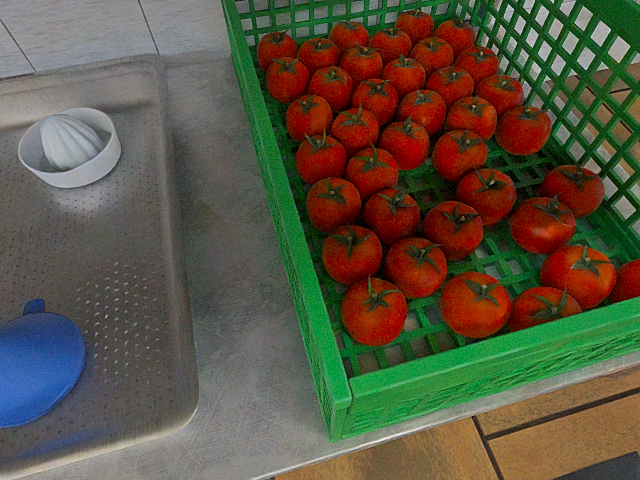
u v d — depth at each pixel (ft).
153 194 1.766
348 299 1.296
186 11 2.157
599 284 1.293
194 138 1.950
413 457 1.880
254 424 1.270
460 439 1.917
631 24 1.331
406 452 1.891
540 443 1.903
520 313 1.276
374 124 1.710
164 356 1.386
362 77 1.952
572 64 1.604
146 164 1.861
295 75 1.868
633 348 1.307
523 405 1.993
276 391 1.322
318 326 0.754
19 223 1.693
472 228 1.417
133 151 1.906
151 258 1.594
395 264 1.351
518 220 1.480
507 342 0.733
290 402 1.303
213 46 2.351
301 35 2.437
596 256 1.343
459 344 1.362
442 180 1.737
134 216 1.704
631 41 1.354
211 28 2.264
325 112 1.755
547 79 3.299
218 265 1.576
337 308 1.433
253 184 1.791
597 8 1.436
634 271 1.326
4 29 2.006
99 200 1.752
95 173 1.764
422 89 1.942
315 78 1.871
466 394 1.217
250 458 1.220
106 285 1.534
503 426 1.944
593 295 1.302
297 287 1.200
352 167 1.592
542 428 1.937
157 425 1.076
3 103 1.926
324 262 1.419
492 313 1.244
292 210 0.898
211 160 1.872
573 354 1.039
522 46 1.847
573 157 1.720
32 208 1.735
